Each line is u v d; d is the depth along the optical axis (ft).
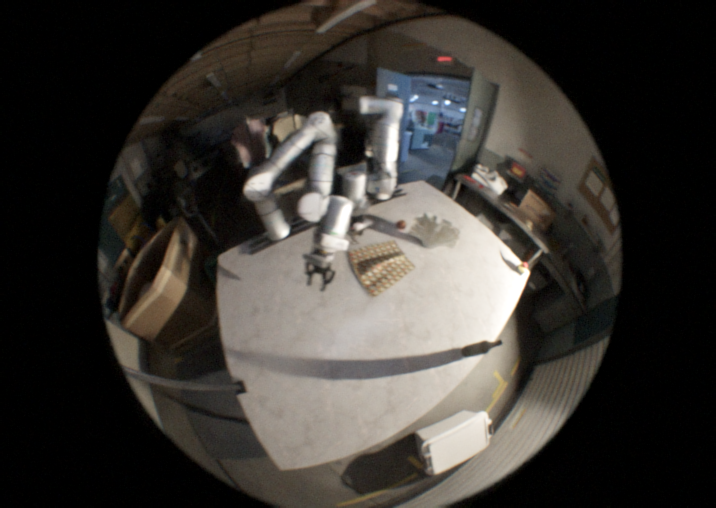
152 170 5.078
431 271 2.603
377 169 2.147
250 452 1.389
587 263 1.706
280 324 2.036
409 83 4.973
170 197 9.359
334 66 6.946
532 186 3.381
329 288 2.415
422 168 11.384
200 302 3.009
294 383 1.552
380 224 3.289
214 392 2.395
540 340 3.218
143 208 4.606
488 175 4.055
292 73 10.039
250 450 1.445
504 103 2.334
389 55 3.948
